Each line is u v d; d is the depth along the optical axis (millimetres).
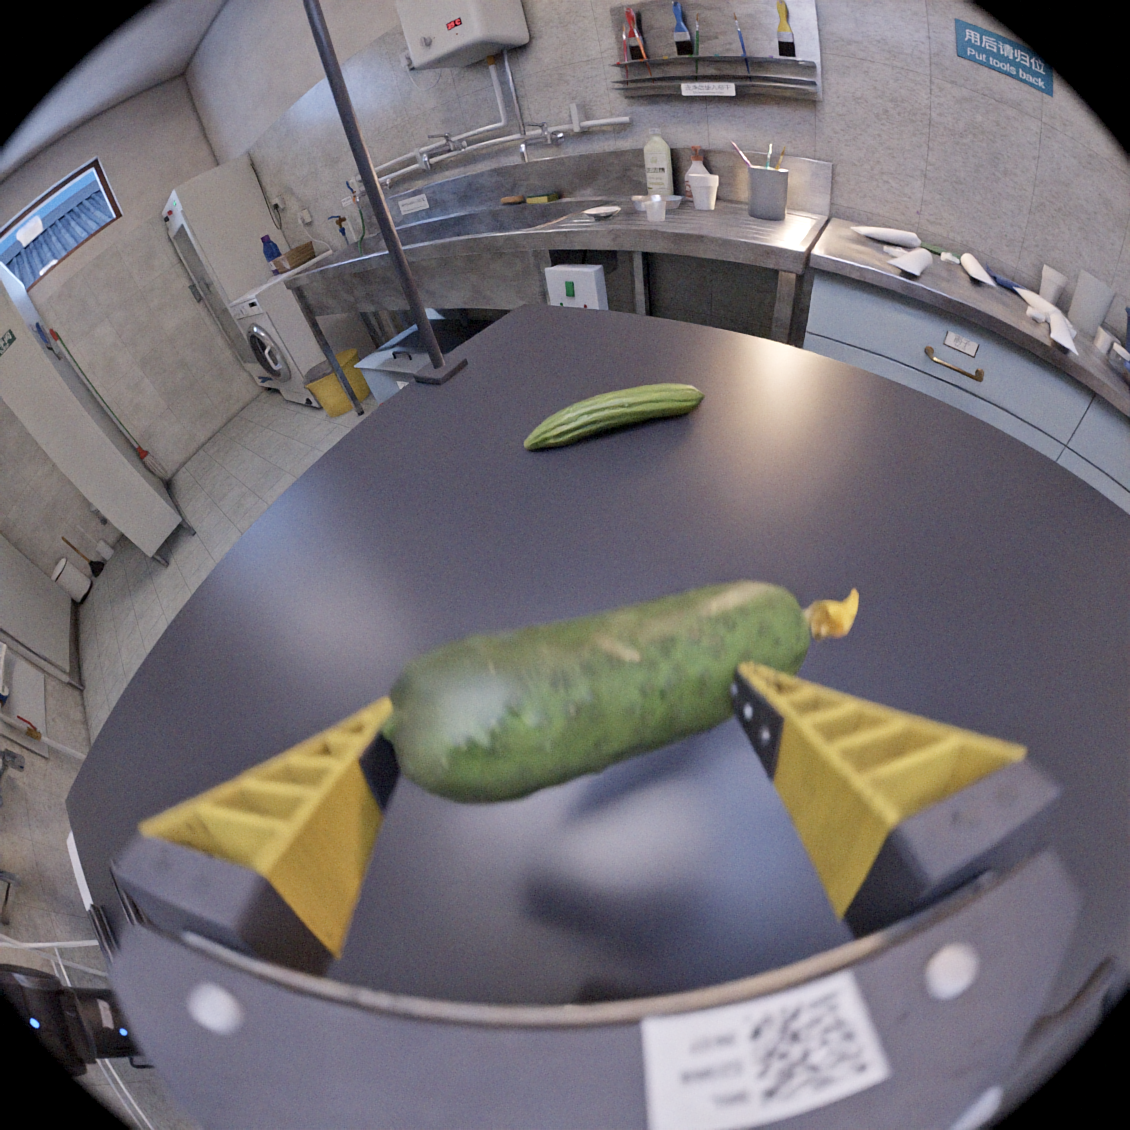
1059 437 416
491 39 553
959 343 471
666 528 339
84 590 1839
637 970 170
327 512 429
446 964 183
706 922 180
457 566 352
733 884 190
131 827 239
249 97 949
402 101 936
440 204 1333
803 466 354
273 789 69
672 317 1326
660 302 1302
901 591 268
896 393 402
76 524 1746
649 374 474
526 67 721
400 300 1246
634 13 458
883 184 584
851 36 278
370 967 181
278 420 2375
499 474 409
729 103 622
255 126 1145
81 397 1141
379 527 398
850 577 284
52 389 875
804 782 73
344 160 1274
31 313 764
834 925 160
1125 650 166
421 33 530
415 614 331
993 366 449
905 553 285
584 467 395
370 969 180
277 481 1919
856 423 379
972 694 211
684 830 214
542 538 354
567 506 370
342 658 319
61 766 868
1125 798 104
